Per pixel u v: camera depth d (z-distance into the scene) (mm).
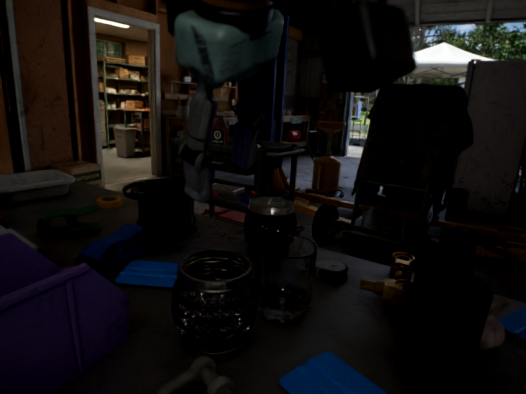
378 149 2758
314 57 8034
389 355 398
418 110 2806
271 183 3937
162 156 5166
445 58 8775
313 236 2774
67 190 972
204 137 196
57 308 312
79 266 326
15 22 3135
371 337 429
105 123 7448
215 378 321
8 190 835
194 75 179
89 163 3789
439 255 2265
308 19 127
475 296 320
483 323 329
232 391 325
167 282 528
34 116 3444
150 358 375
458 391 347
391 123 2868
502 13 5774
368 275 591
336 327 447
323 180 4108
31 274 421
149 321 439
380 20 108
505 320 466
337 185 4183
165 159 5072
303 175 5578
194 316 355
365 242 2939
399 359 383
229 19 154
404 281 496
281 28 183
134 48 7966
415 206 2951
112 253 600
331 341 419
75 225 702
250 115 233
